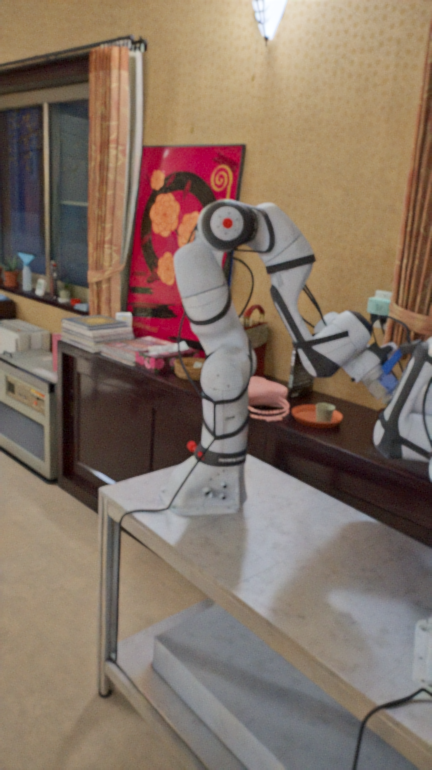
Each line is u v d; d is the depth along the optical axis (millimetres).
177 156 2411
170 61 2376
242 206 1229
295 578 1158
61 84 3083
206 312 1291
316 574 1176
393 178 1799
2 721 1529
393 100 1760
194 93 2313
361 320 1350
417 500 1476
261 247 1300
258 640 1537
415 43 1688
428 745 814
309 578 1162
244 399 1326
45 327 3419
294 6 1941
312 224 2030
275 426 1757
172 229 2466
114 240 2610
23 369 2831
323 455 1651
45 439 2756
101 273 2665
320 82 1920
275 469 1640
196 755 1325
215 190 2280
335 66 1874
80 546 2319
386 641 1005
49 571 2151
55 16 2866
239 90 2156
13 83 3210
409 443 1156
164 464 2198
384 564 1229
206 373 1266
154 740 1509
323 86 1915
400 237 1644
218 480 1381
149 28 2429
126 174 2581
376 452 1604
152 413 2187
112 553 1501
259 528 1330
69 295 3297
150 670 1541
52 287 3338
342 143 1900
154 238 2549
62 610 1955
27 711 1565
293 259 1290
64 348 2529
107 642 1565
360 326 1346
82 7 2710
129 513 1351
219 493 1392
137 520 1334
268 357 2266
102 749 1474
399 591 1143
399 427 1160
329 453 1634
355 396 2021
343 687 924
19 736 1491
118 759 1451
